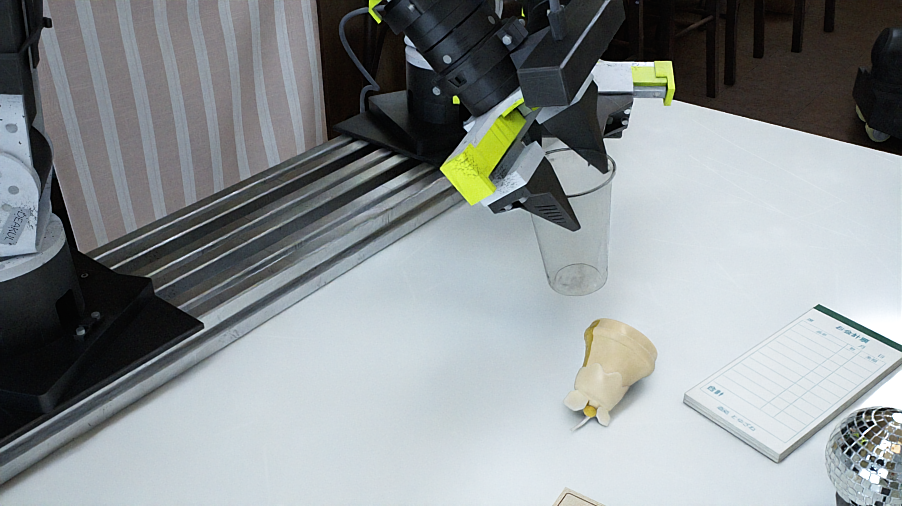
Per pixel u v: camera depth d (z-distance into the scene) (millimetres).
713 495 560
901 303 744
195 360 673
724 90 3269
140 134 1671
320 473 578
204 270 728
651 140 1036
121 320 633
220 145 1835
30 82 560
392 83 2611
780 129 1062
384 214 806
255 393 647
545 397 642
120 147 1650
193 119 1750
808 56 3596
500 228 857
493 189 538
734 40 3237
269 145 1948
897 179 945
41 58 1460
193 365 673
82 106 1556
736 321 723
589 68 537
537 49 529
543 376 663
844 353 671
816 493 561
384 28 2157
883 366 657
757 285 769
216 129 1808
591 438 605
